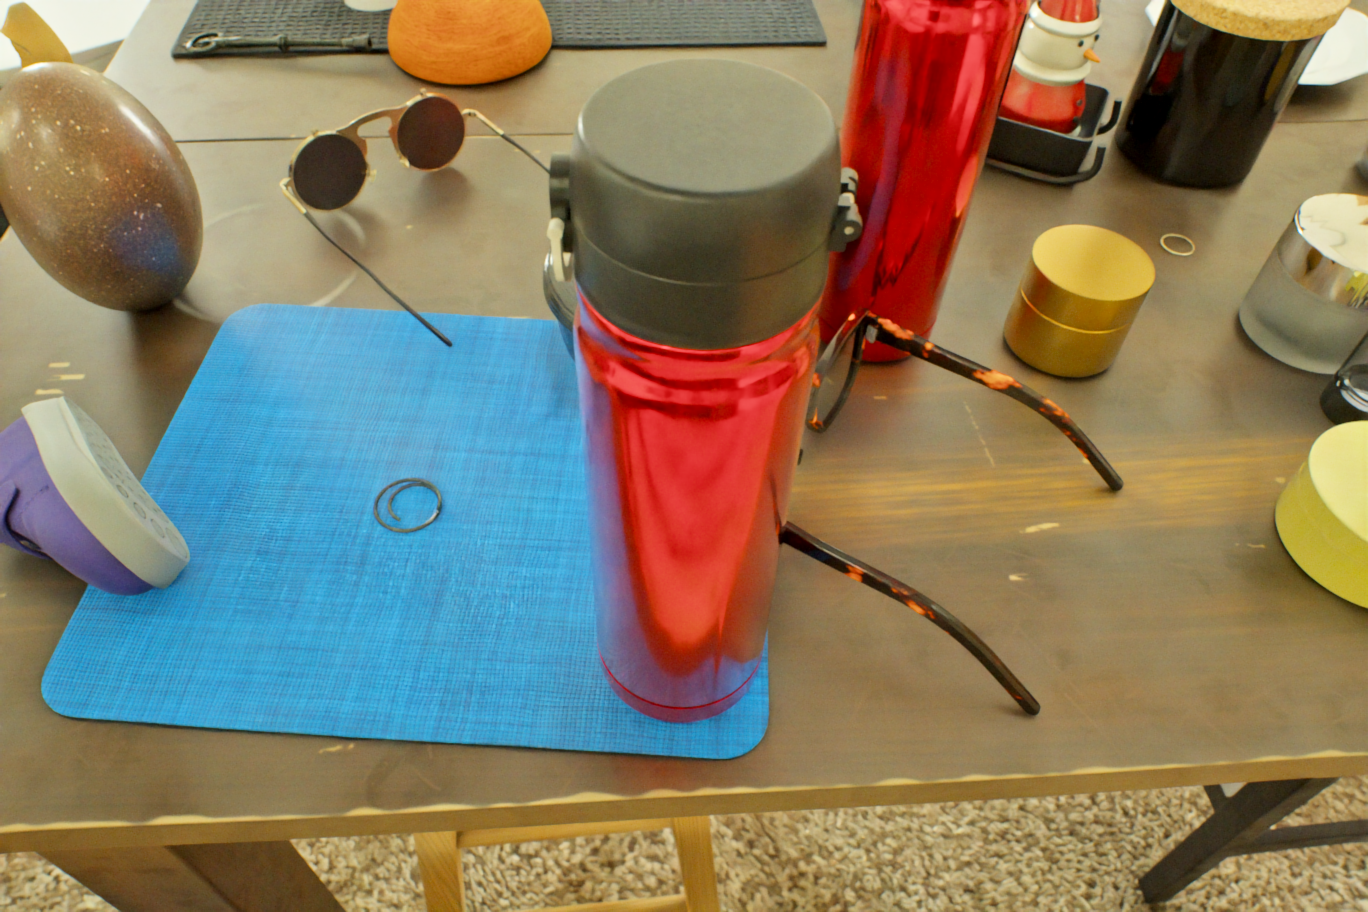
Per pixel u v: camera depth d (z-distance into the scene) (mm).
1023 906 1208
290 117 661
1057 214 606
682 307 219
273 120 659
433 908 917
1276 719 389
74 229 456
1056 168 619
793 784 368
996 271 569
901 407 497
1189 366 520
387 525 435
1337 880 1235
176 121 656
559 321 457
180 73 698
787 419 260
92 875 529
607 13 762
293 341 516
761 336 229
